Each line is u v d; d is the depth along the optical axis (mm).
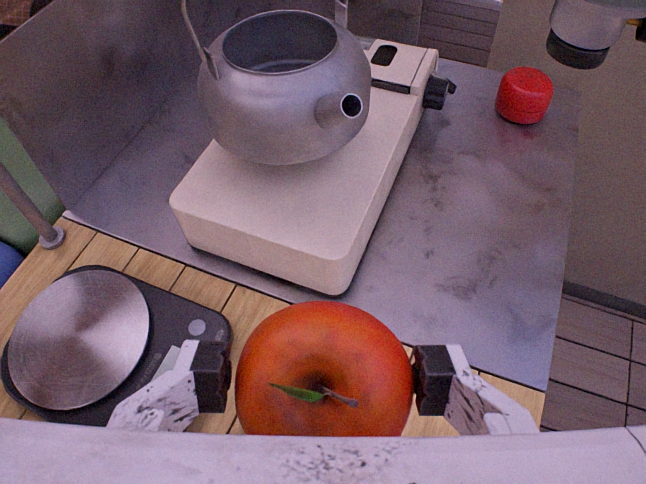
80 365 379
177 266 468
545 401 1067
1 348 423
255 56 443
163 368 383
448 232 475
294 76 334
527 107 535
